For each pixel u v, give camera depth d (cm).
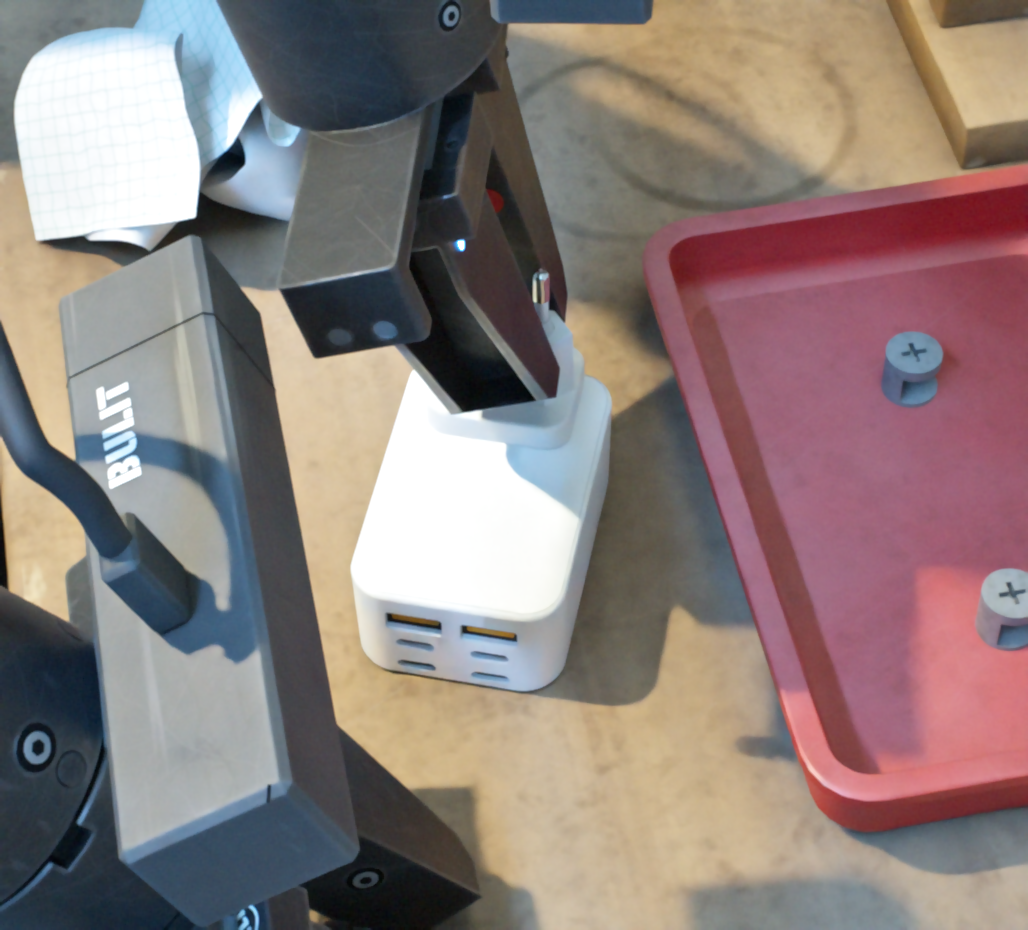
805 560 63.3
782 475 65.1
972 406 66.5
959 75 73.1
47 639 44.7
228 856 39.0
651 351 68.5
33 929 45.4
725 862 58.2
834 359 67.7
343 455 66.3
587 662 61.9
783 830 58.7
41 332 69.3
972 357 67.7
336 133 53.7
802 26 77.1
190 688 39.9
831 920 57.2
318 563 64.0
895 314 68.7
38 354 68.7
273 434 45.1
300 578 43.0
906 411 66.5
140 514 42.5
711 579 63.5
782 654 58.9
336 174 52.7
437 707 61.1
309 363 68.4
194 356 44.2
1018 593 61.1
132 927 46.1
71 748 44.1
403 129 53.0
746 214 68.3
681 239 67.8
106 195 69.5
